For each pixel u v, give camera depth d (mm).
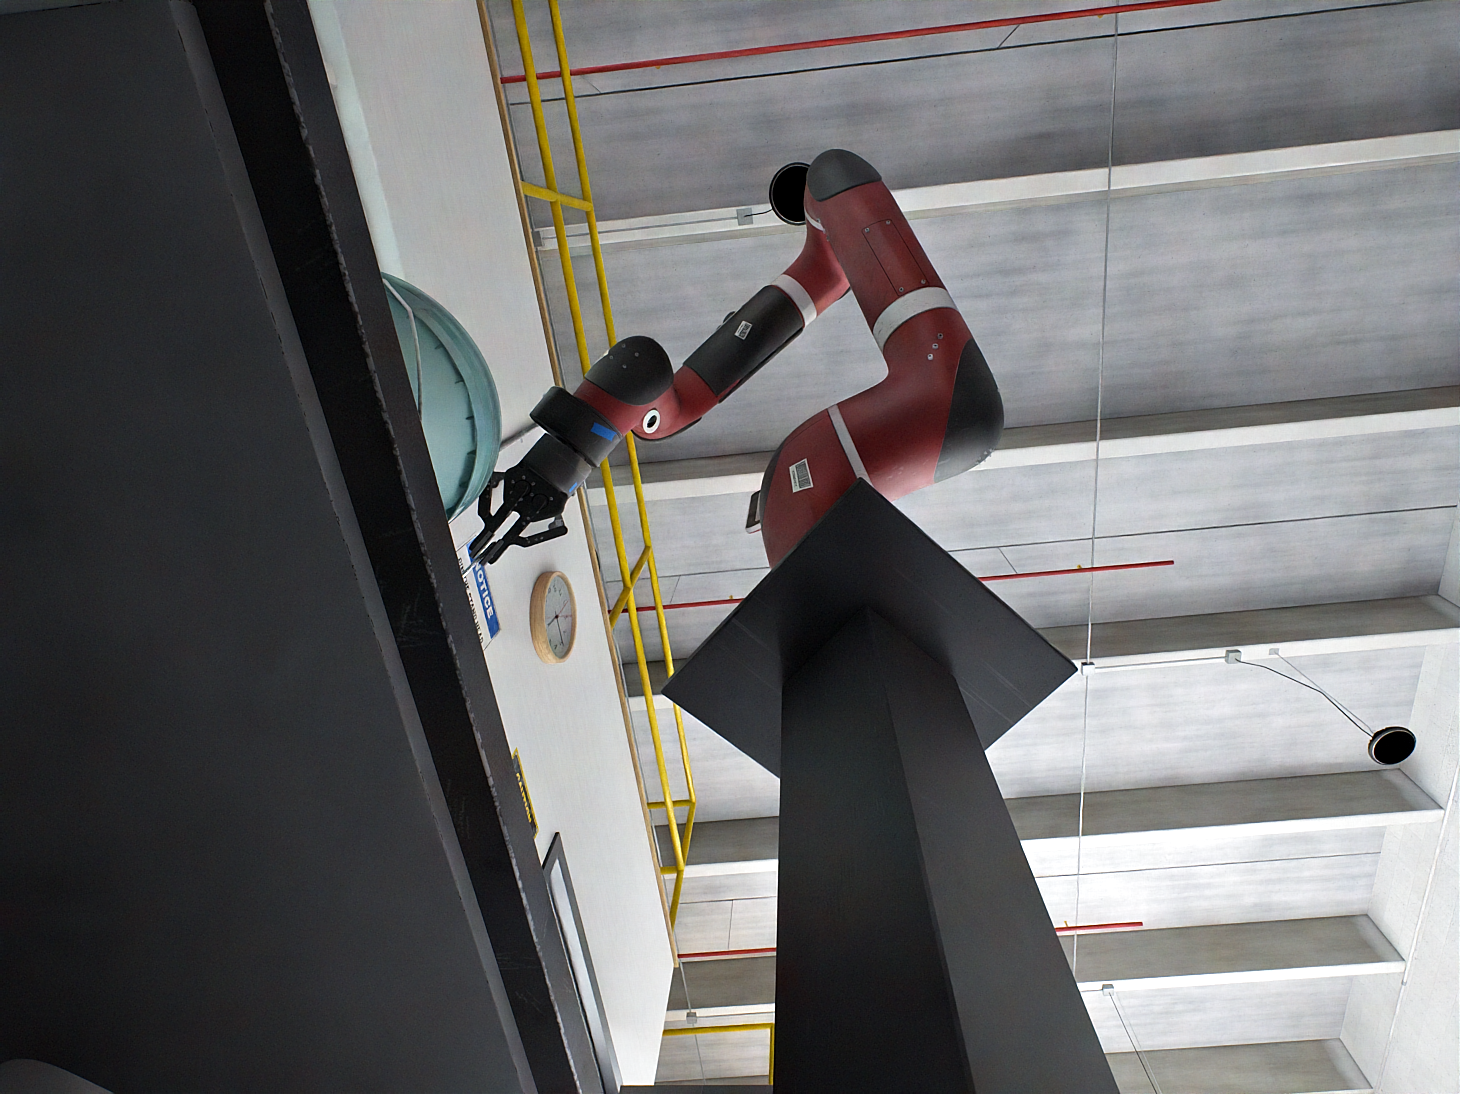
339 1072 619
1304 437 5144
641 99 4896
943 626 537
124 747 509
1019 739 6601
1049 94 4877
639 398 877
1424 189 5063
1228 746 6618
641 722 6554
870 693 433
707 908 7289
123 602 471
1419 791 6430
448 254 1836
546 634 2138
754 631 539
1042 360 5465
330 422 449
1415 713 6448
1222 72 4830
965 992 252
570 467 850
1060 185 4605
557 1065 641
